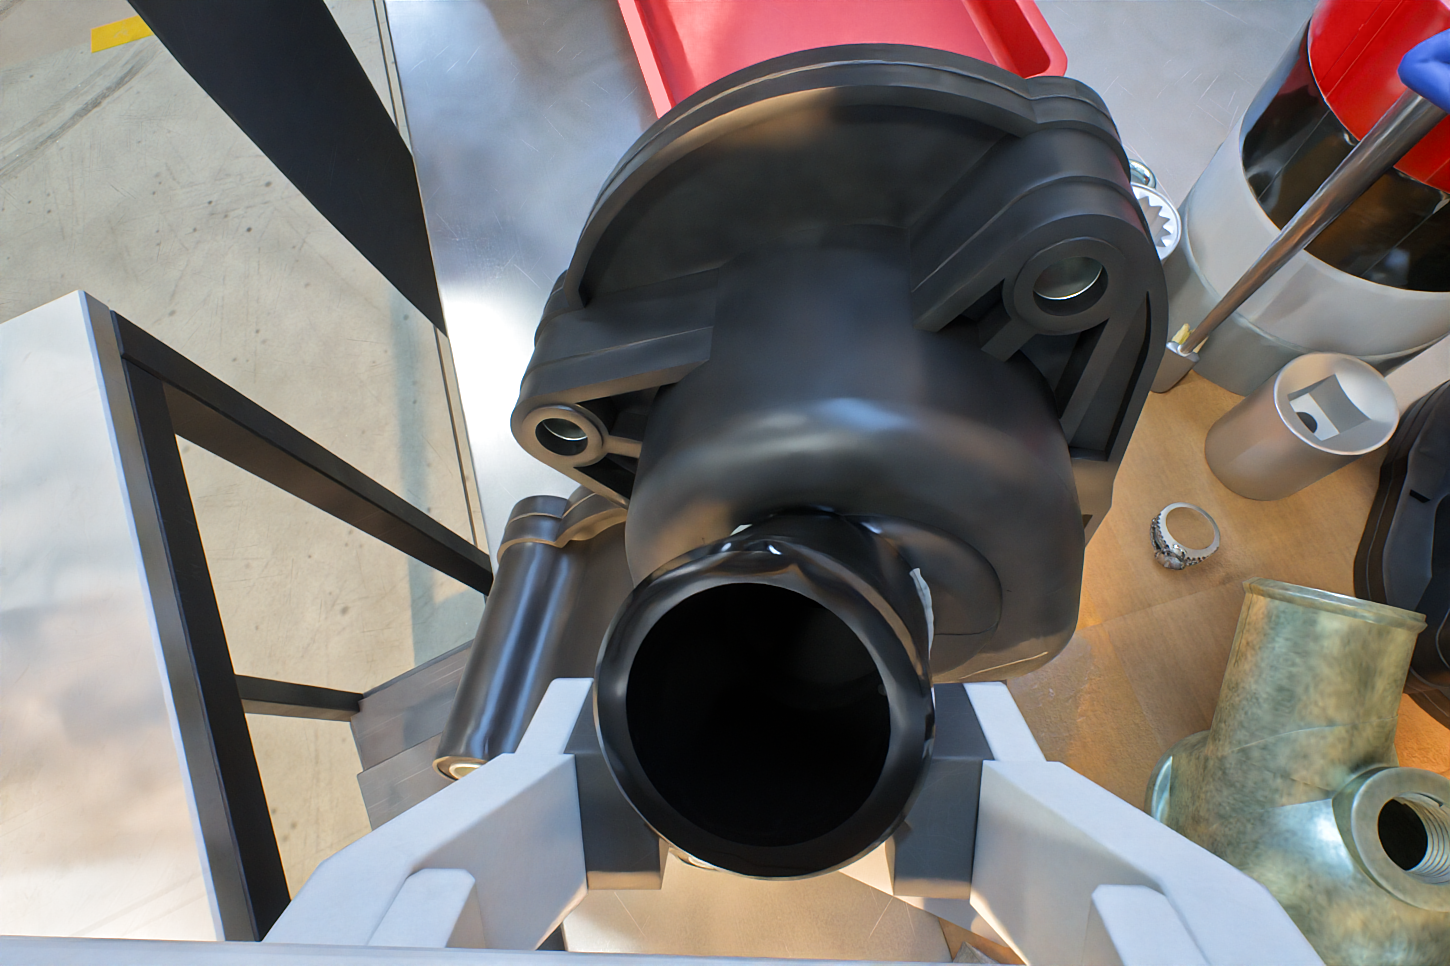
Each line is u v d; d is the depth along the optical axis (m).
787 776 0.081
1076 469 0.145
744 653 0.107
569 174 0.362
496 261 0.350
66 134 1.606
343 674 1.179
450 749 0.151
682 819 0.069
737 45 0.374
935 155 0.107
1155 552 0.272
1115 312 0.096
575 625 0.166
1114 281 0.092
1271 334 0.262
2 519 0.304
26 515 0.304
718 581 0.066
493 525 0.308
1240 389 0.290
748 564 0.065
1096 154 0.095
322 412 1.333
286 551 1.254
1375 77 0.190
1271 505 0.279
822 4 0.377
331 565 1.239
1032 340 0.107
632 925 0.257
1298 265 0.236
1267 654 0.214
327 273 1.428
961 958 0.232
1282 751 0.207
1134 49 0.356
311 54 0.620
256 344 1.391
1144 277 0.092
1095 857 0.067
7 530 0.302
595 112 0.373
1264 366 0.274
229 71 0.554
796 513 0.093
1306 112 0.213
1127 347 0.127
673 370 0.111
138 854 0.258
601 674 0.069
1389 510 0.265
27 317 0.336
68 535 0.299
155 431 0.343
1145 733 0.258
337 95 0.657
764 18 0.378
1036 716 0.263
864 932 0.251
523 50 0.391
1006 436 0.094
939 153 0.106
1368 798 0.193
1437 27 0.173
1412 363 0.296
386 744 0.921
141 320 1.432
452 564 0.692
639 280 0.127
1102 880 0.066
